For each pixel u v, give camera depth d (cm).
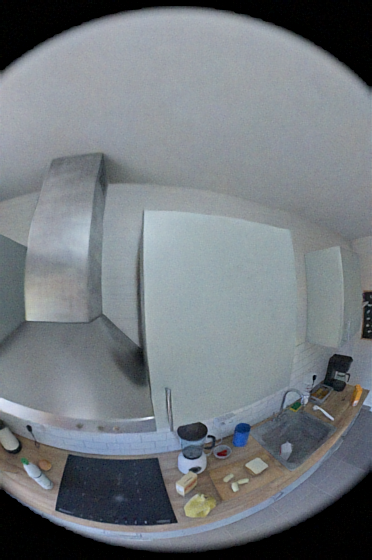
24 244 61.1
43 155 41.2
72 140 40.0
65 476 28.4
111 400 28.2
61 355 34.4
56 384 27.3
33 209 62.9
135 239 76.1
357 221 90.9
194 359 44.6
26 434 44.1
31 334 36.4
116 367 36.0
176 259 45.6
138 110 34.0
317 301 93.1
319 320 90.0
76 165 48.2
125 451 62.3
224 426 71.0
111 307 71.1
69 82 15.0
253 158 57.2
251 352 49.5
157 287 43.8
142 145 51.4
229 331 47.9
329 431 44.7
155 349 42.3
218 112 35.4
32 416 19.0
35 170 47.5
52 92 15.6
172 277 44.9
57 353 34.4
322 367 107.9
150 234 44.4
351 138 22.3
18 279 53.6
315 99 16.3
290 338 54.7
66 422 21.5
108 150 51.0
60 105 22.3
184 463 50.9
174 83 24.3
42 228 43.8
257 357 50.1
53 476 23.9
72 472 34.0
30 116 19.8
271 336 52.1
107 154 53.2
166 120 39.7
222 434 71.1
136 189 77.9
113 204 74.5
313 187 67.9
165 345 43.0
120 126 39.8
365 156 25.3
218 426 72.7
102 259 71.7
